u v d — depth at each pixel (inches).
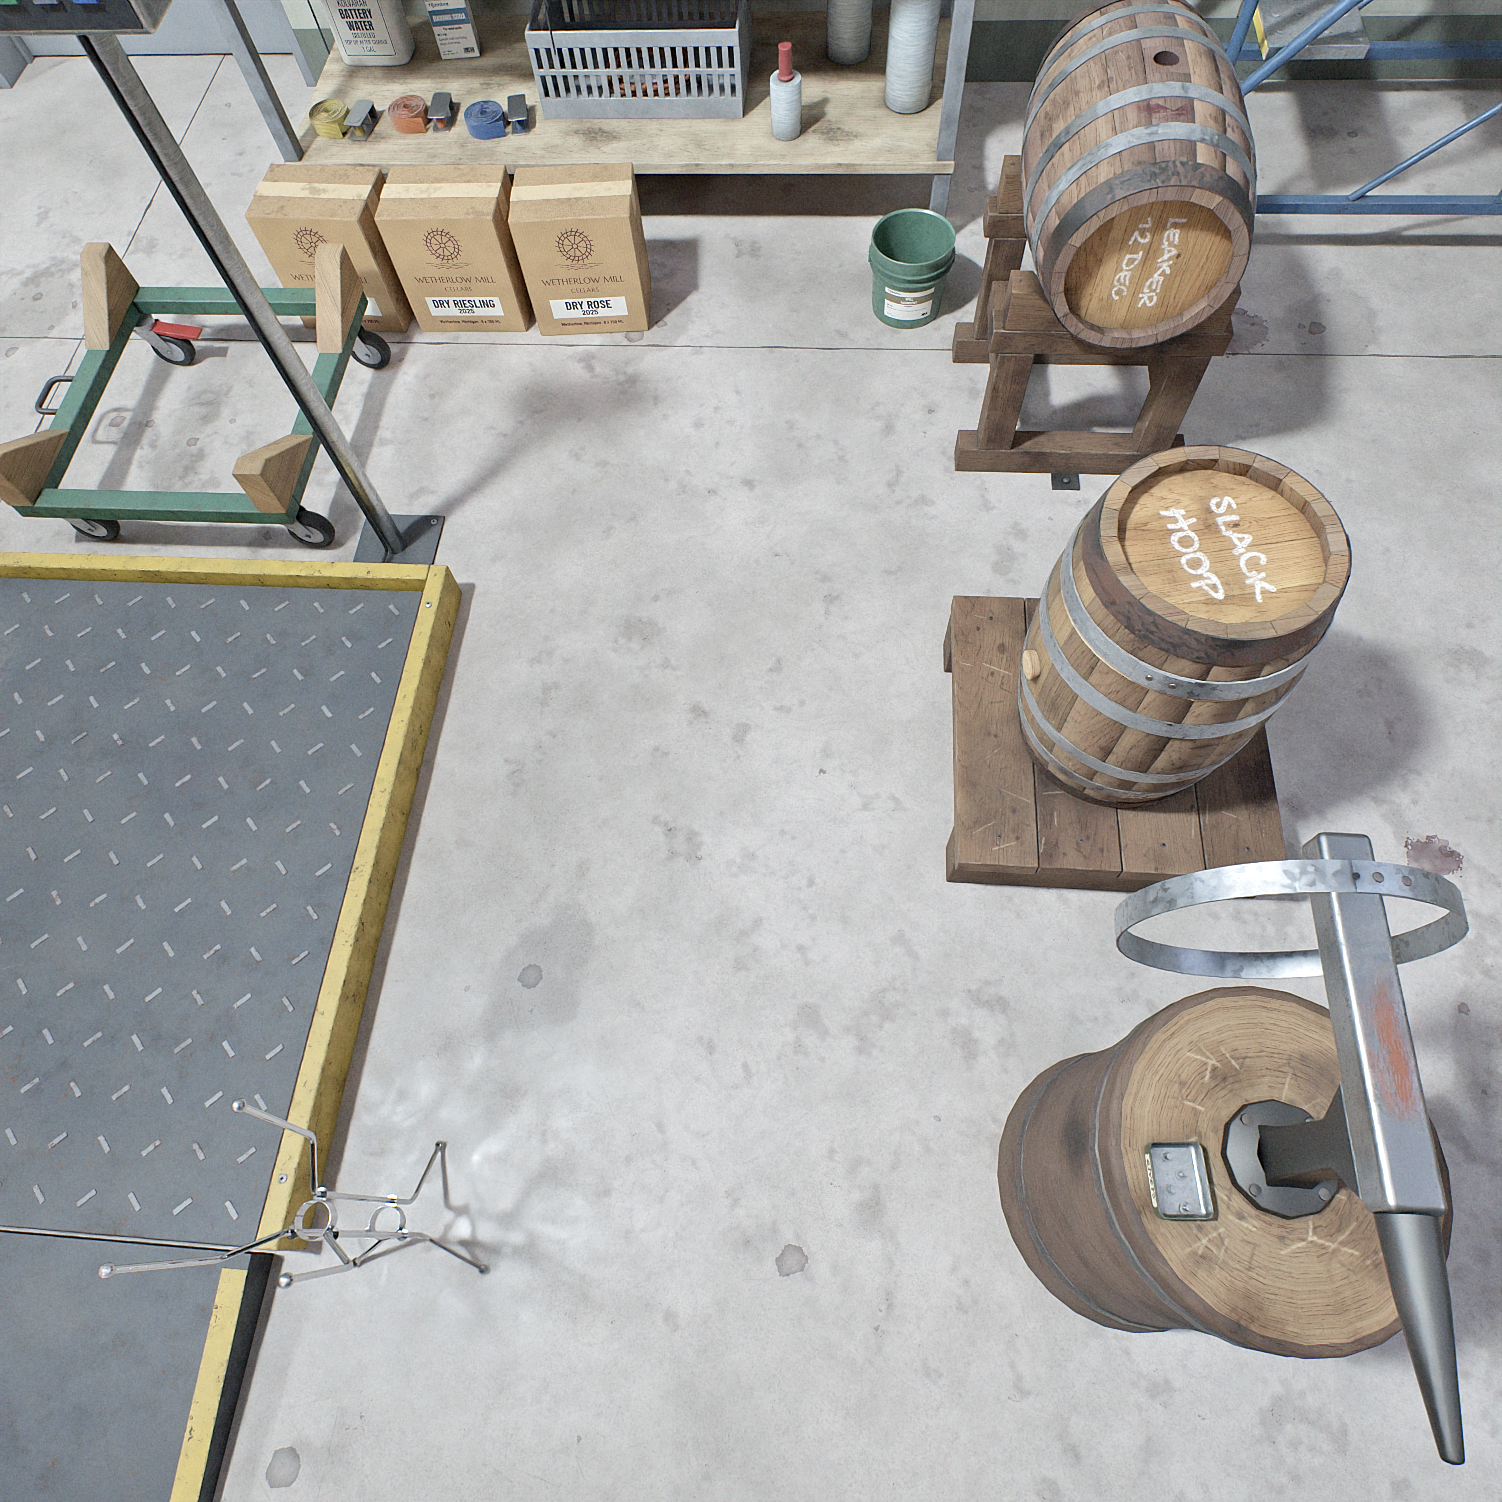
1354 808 72.21
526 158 95.84
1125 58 64.25
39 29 47.96
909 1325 59.50
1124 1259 43.99
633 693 79.40
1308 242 97.82
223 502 81.14
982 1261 60.78
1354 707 75.71
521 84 101.09
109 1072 65.47
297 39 112.77
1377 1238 40.25
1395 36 104.37
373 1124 66.05
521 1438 58.00
